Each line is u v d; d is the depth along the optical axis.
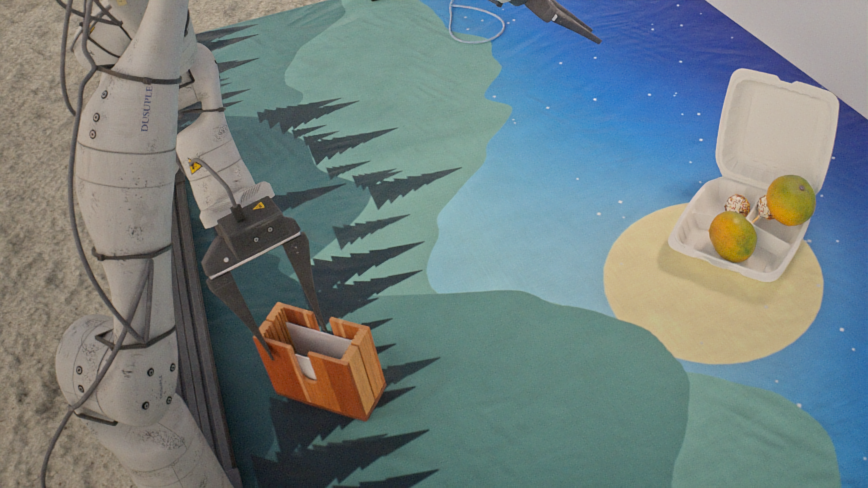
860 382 1.017
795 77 1.662
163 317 0.699
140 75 0.673
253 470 0.934
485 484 0.923
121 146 0.664
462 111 1.614
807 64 1.660
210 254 0.948
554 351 1.103
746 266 1.221
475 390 1.049
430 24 1.918
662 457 0.946
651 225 1.315
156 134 0.685
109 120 0.663
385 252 1.284
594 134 1.533
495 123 1.576
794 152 1.323
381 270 1.249
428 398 1.039
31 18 3.667
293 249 1.004
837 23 1.545
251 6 3.666
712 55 1.750
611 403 1.023
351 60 1.794
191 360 1.053
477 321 1.156
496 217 1.348
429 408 1.025
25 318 2.050
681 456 0.945
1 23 3.636
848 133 1.491
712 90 1.638
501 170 1.454
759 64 1.711
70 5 0.697
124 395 0.655
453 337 1.131
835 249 1.239
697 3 1.951
